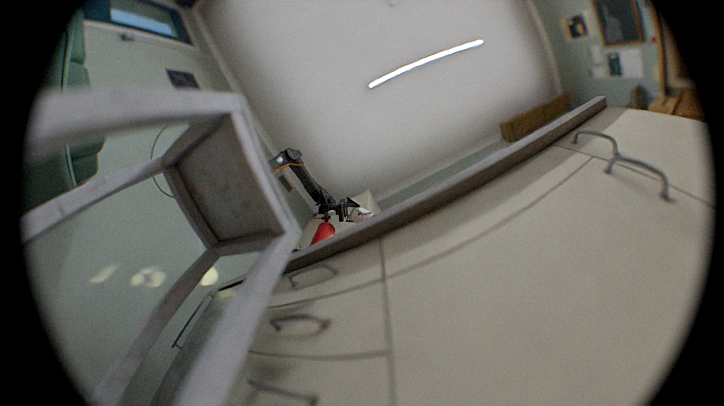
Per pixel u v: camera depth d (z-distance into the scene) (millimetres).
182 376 169
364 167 1907
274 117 1625
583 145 217
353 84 1499
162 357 217
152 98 77
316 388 159
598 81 601
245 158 251
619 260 66
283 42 1235
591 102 234
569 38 626
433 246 311
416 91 1520
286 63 1355
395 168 1909
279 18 1084
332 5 1061
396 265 322
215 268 703
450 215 354
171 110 105
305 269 396
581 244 123
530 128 1350
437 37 1219
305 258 484
